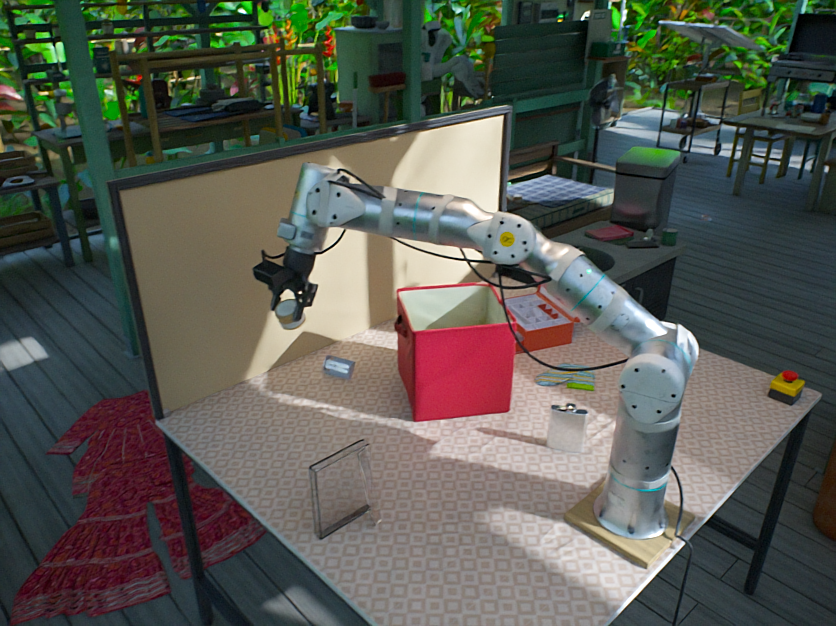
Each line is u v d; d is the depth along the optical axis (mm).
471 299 2041
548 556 1455
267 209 1932
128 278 1697
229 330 1977
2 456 3036
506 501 1605
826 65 8225
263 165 1877
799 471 2947
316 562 1440
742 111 6884
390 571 1418
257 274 1588
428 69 4724
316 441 1809
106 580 2410
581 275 1406
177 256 1788
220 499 2773
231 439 1816
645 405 1336
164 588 2376
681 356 1348
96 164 3337
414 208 1417
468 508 1584
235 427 1864
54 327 4130
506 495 1623
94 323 4177
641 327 1398
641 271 3698
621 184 4200
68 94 6976
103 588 2381
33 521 2679
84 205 5264
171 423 1880
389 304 2408
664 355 1325
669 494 1626
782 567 2473
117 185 1602
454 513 1570
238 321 1988
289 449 1778
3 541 2585
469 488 1645
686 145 8397
